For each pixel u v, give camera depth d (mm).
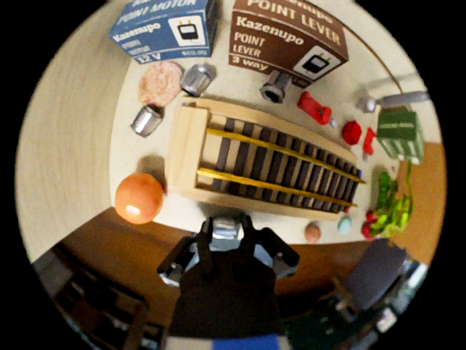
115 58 89
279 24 54
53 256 634
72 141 80
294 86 149
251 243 115
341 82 143
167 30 71
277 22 53
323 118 147
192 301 51
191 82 117
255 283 79
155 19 51
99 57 64
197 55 126
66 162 77
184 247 126
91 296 723
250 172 166
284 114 160
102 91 100
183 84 118
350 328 367
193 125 128
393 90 83
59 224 66
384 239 569
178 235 862
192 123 127
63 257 799
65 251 928
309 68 99
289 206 170
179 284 83
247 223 157
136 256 920
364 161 183
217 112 135
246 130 145
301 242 218
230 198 161
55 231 57
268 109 158
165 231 851
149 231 848
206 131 136
